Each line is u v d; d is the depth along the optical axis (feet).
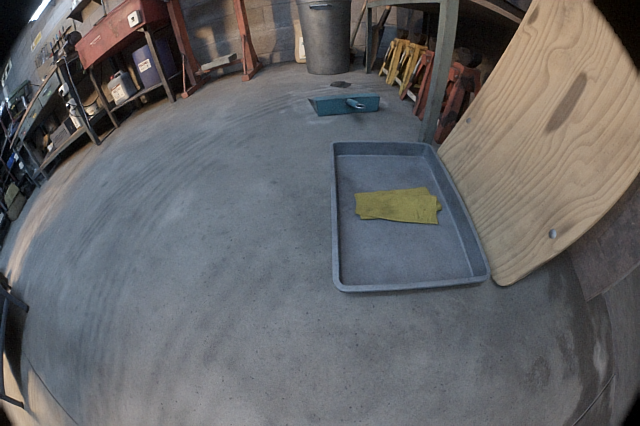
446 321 0.930
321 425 0.716
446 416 0.657
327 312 1.027
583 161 0.442
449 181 1.311
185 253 1.289
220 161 1.861
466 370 0.768
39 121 2.344
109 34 1.704
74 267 1.289
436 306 0.982
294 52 4.297
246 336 0.976
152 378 0.817
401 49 2.487
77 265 1.300
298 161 1.730
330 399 0.786
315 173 1.622
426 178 1.517
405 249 1.187
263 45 4.067
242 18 2.801
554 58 0.413
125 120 4.102
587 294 0.723
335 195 1.290
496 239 1.010
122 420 0.614
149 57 2.812
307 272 1.160
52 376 0.596
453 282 0.915
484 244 1.095
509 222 0.929
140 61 2.778
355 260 1.175
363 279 1.107
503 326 0.848
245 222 1.396
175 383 0.817
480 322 0.891
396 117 2.132
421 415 0.687
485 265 0.940
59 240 1.570
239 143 2.016
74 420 0.452
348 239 1.256
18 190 3.162
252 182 1.626
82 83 3.151
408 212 1.312
